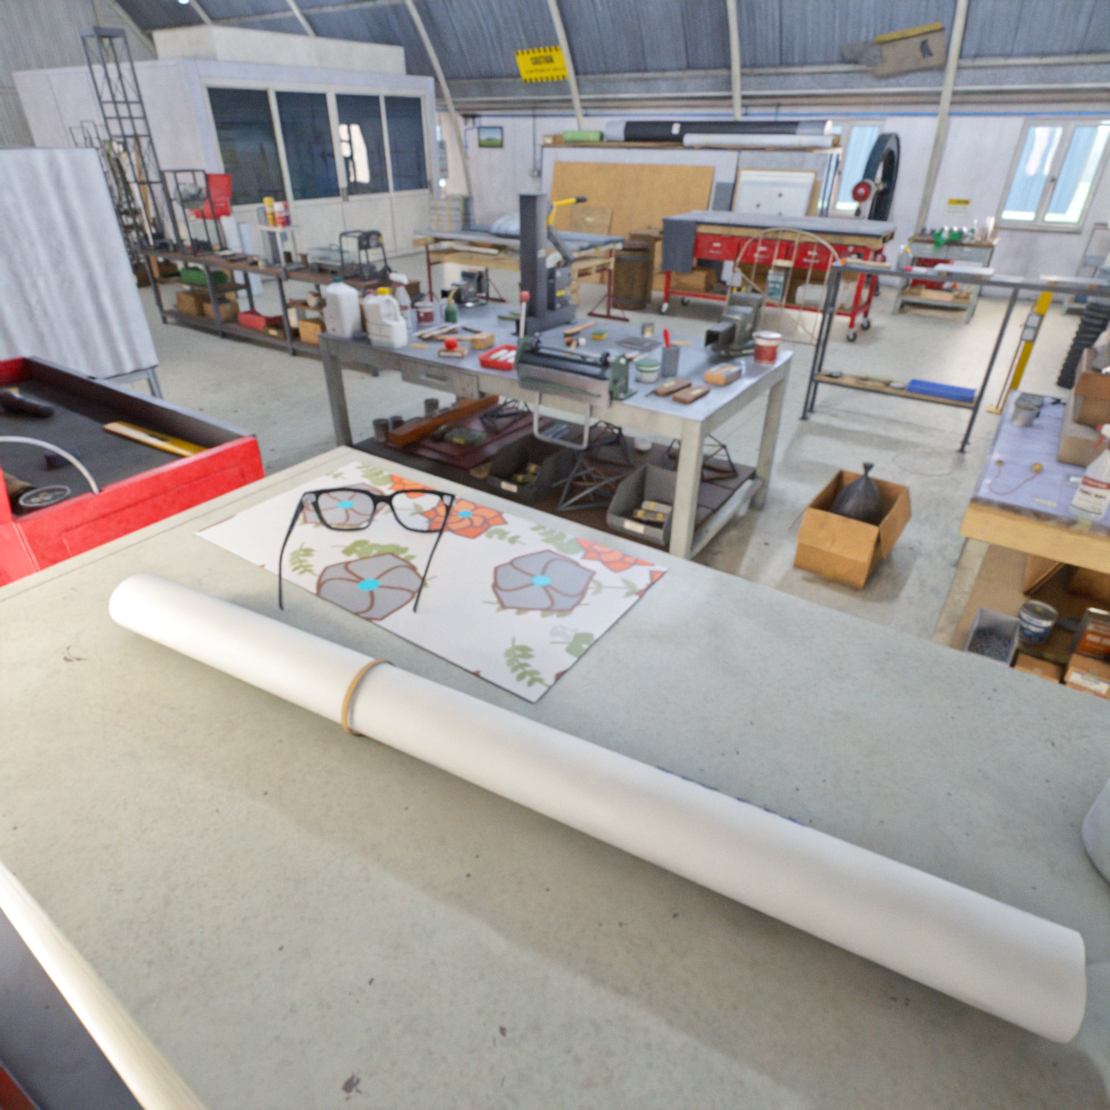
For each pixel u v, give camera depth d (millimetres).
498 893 362
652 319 7575
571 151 9116
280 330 6289
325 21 11216
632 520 3243
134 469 1429
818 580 3208
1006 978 290
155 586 520
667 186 8532
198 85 7972
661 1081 291
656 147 8485
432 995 320
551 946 339
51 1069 1217
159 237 6915
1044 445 2412
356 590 597
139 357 3467
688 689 494
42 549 1145
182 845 386
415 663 518
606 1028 308
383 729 421
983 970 294
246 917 351
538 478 3343
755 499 3783
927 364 6155
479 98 10901
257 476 1444
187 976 327
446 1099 285
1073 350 5477
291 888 364
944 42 7310
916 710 477
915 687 497
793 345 6682
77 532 1180
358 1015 312
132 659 521
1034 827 397
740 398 2934
